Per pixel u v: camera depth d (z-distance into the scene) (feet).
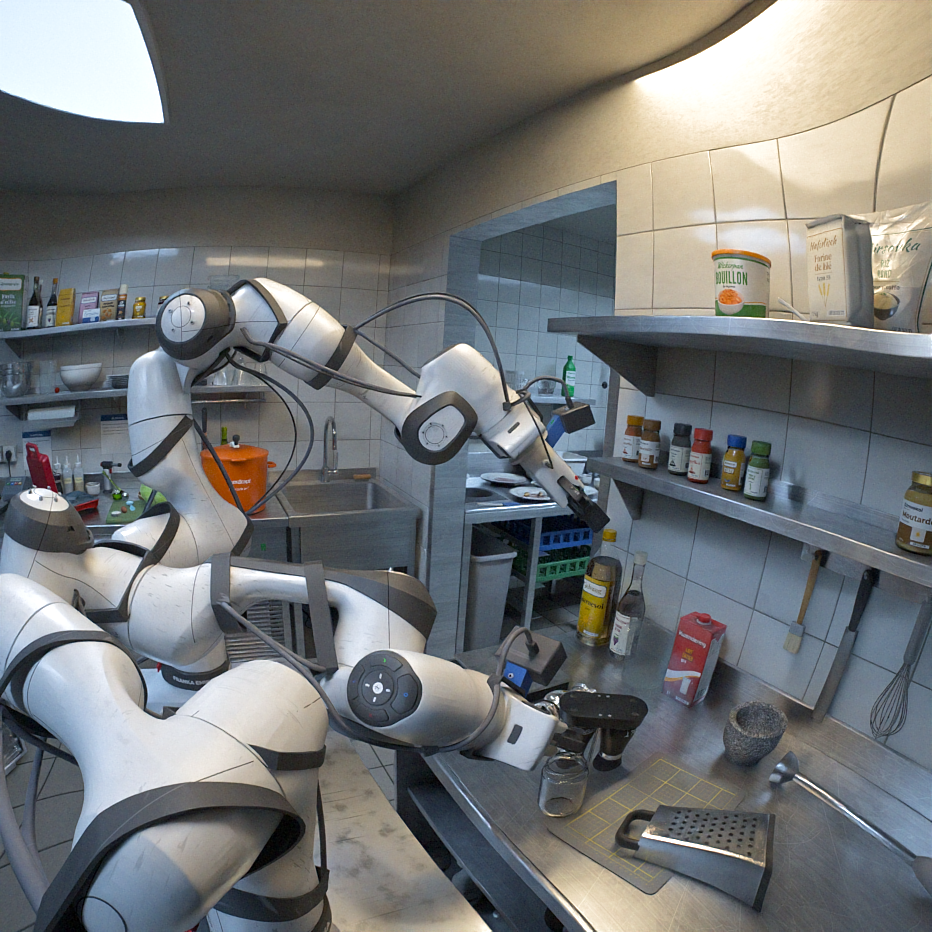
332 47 3.468
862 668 2.313
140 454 2.237
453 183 6.884
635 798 2.355
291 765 1.020
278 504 7.694
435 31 3.275
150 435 2.232
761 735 2.365
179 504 2.437
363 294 9.056
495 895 2.717
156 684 2.434
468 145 6.276
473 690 1.544
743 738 2.426
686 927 1.482
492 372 2.565
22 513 1.236
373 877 1.695
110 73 3.288
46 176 5.312
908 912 1.574
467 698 1.499
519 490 9.546
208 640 1.647
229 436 8.514
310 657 7.766
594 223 9.692
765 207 2.823
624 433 4.359
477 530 10.181
